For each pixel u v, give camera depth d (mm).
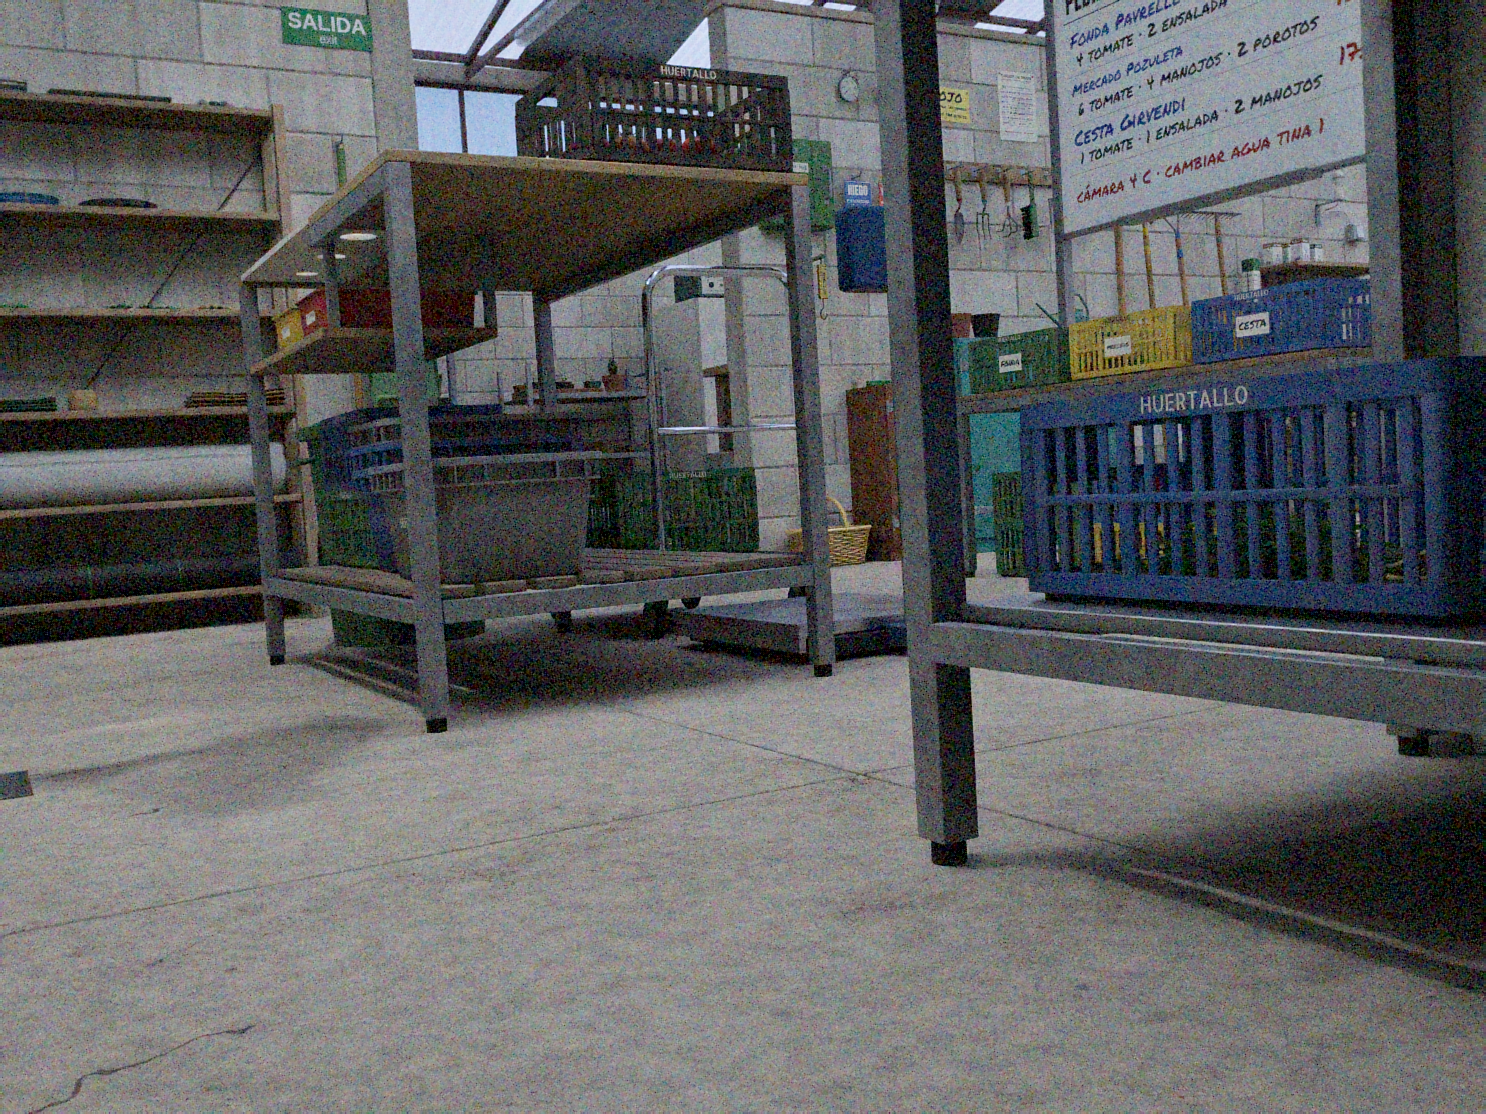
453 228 2624
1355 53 3656
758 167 2402
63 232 4313
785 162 2428
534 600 2201
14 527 4262
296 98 4646
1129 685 1024
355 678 2862
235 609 4580
